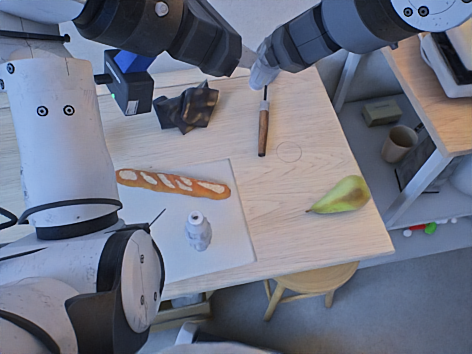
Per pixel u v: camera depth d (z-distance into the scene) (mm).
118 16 324
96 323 241
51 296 237
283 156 830
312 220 751
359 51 380
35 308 217
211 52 412
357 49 375
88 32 340
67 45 843
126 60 410
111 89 442
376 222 751
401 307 1388
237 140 851
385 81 1176
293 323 1354
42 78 282
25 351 192
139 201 768
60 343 218
